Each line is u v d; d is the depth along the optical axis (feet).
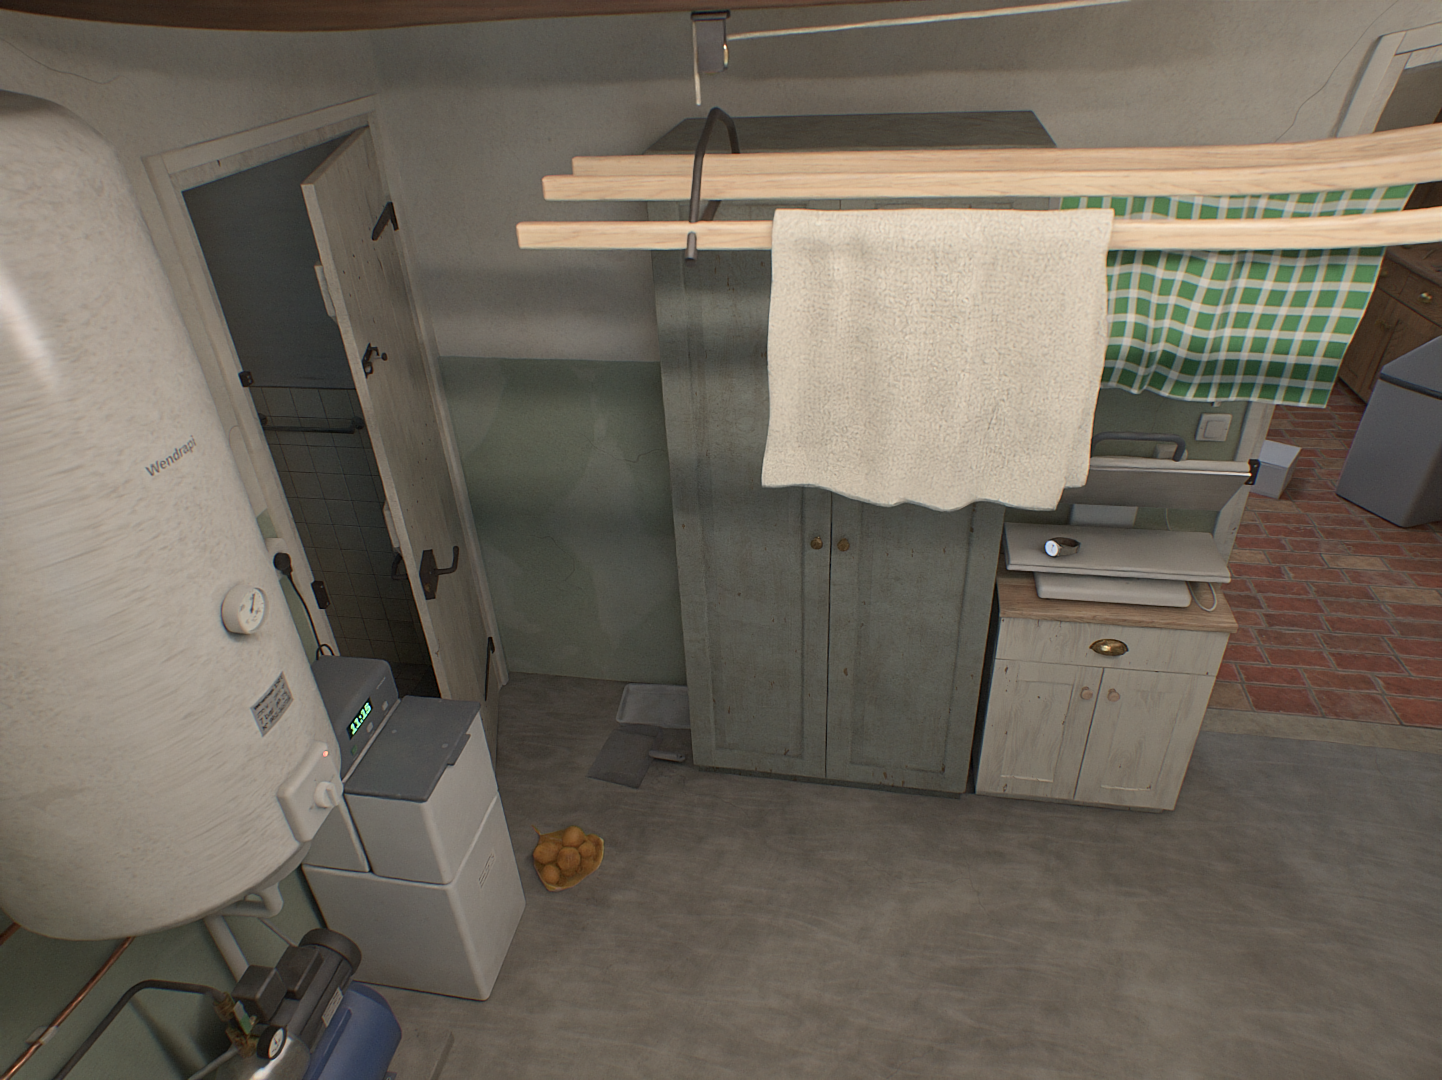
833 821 9.765
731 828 9.752
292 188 9.052
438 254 9.125
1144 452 8.895
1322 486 14.979
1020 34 7.234
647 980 8.370
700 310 7.362
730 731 9.836
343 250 6.652
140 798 4.181
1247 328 4.217
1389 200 3.870
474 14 3.447
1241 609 12.425
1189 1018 7.835
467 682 9.459
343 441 10.562
